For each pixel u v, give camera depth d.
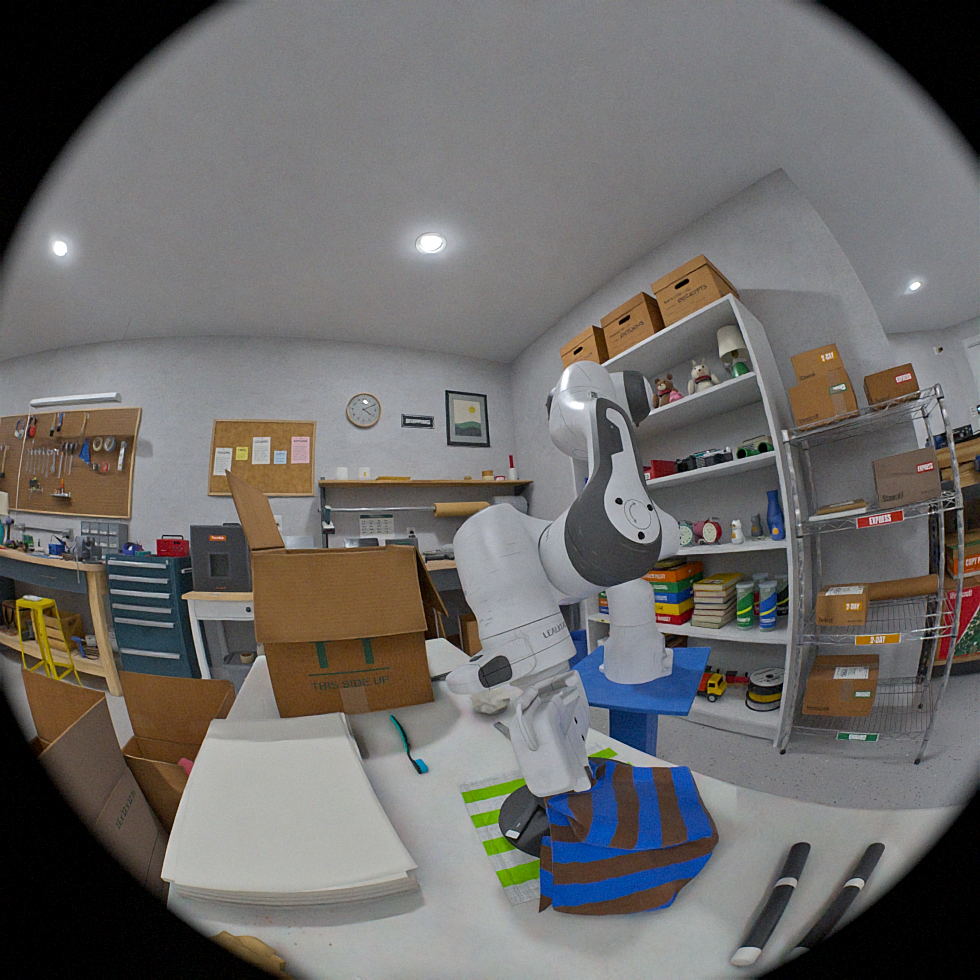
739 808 0.183
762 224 1.207
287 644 0.464
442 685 0.648
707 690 1.245
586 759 0.272
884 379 0.662
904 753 0.326
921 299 1.499
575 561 0.306
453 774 0.337
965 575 0.548
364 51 0.482
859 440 0.970
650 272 1.936
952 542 0.669
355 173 1.128
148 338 1.604
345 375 2.614
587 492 0.313
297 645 0.473
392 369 2.850
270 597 0.447
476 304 2.465
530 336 3.024
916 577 0.645
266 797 0.187
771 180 1.063
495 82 0.764
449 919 0.099
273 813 0.166
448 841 0.208
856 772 0.428
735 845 0.134
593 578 0.303
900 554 0.768
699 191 1.333
